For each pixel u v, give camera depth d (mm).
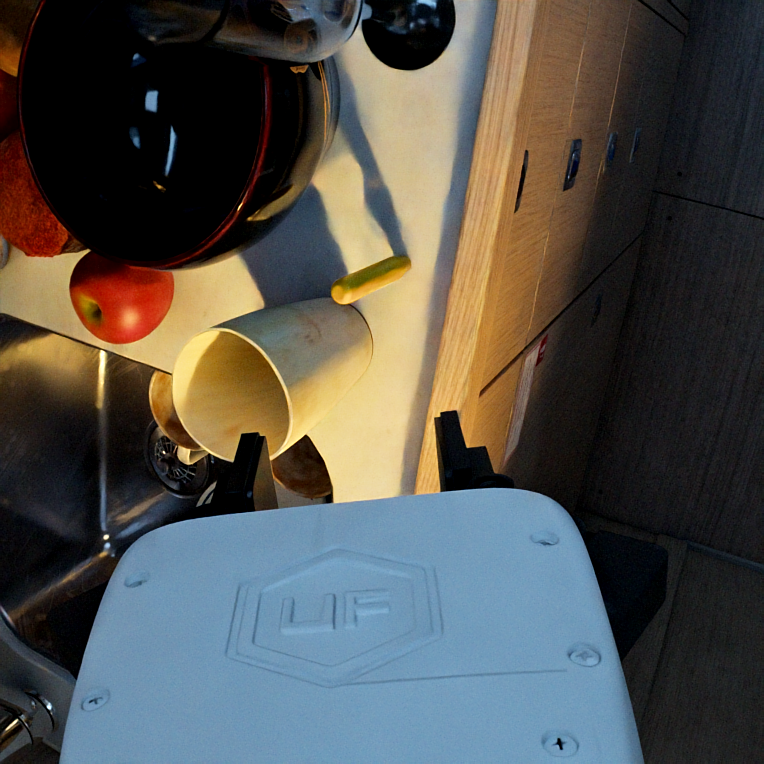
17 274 663
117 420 897
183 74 526
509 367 664
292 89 404
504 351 632
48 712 816
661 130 1183
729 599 1290
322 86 428
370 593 155
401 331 532
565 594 151
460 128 479
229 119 529
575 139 664
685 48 1211
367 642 144
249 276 568
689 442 1381
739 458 1352
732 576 1354
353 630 147
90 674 144
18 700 759
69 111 504
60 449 864
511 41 434
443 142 486
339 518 182
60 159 499
